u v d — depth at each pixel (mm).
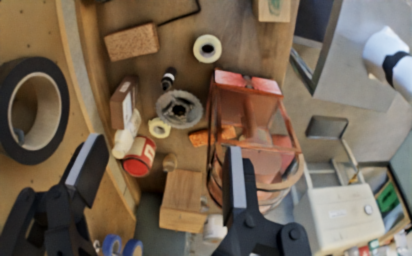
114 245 417
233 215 85
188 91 504
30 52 200
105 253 370
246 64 453
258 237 73
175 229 666
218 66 459
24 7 160
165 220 619
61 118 213
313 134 1670
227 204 91
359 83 566
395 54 372
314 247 1084
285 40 409
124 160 548
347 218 1129
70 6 290
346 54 508
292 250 68
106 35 387
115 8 364
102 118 486
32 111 223
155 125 550
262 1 298
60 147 298
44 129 203
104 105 477
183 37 415
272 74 466
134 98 481
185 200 617
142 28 373
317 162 1971
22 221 59
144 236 661
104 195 468
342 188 1317
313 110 1554
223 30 403
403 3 350
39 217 72
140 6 366
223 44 424
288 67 1330
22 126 203
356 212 1155
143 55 441
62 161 303
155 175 729
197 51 415
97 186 104
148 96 514
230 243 70
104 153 113
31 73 152
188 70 467
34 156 171
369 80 554
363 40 469
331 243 1012
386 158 1954
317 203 1235
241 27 397
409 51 451
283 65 449
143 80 484
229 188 91
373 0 379
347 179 1804
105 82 470
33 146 172
